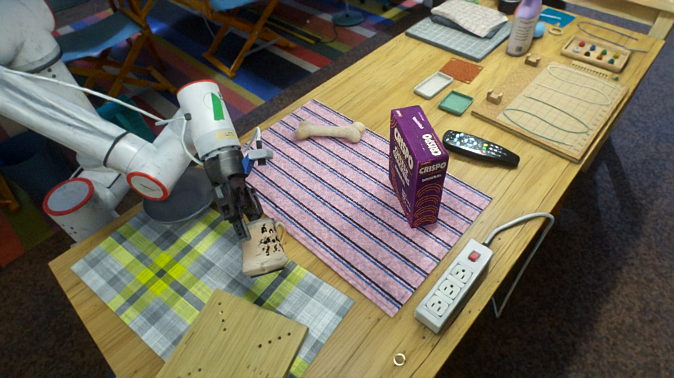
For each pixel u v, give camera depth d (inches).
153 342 28.01
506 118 41.93
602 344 53.90
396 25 118.03
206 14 91.24
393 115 30.93
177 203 36.26
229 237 33.89
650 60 49.37
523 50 50.42
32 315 60.53
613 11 56.92
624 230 66.17
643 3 52.63
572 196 71.60
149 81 95.56
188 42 117.04
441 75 48.25
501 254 31.65
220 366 25.96
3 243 70.16
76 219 35.21
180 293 30.53
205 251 33.04
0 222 73.52
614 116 42.36
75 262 32.91
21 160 75.49
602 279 60.41
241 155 28.35
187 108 27.85
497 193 35.90
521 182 36.65
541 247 64.78
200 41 117.06
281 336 27.16
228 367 25.90
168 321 29.03
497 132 41.42
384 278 30.53
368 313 28.88
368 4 128.51
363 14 123.82
